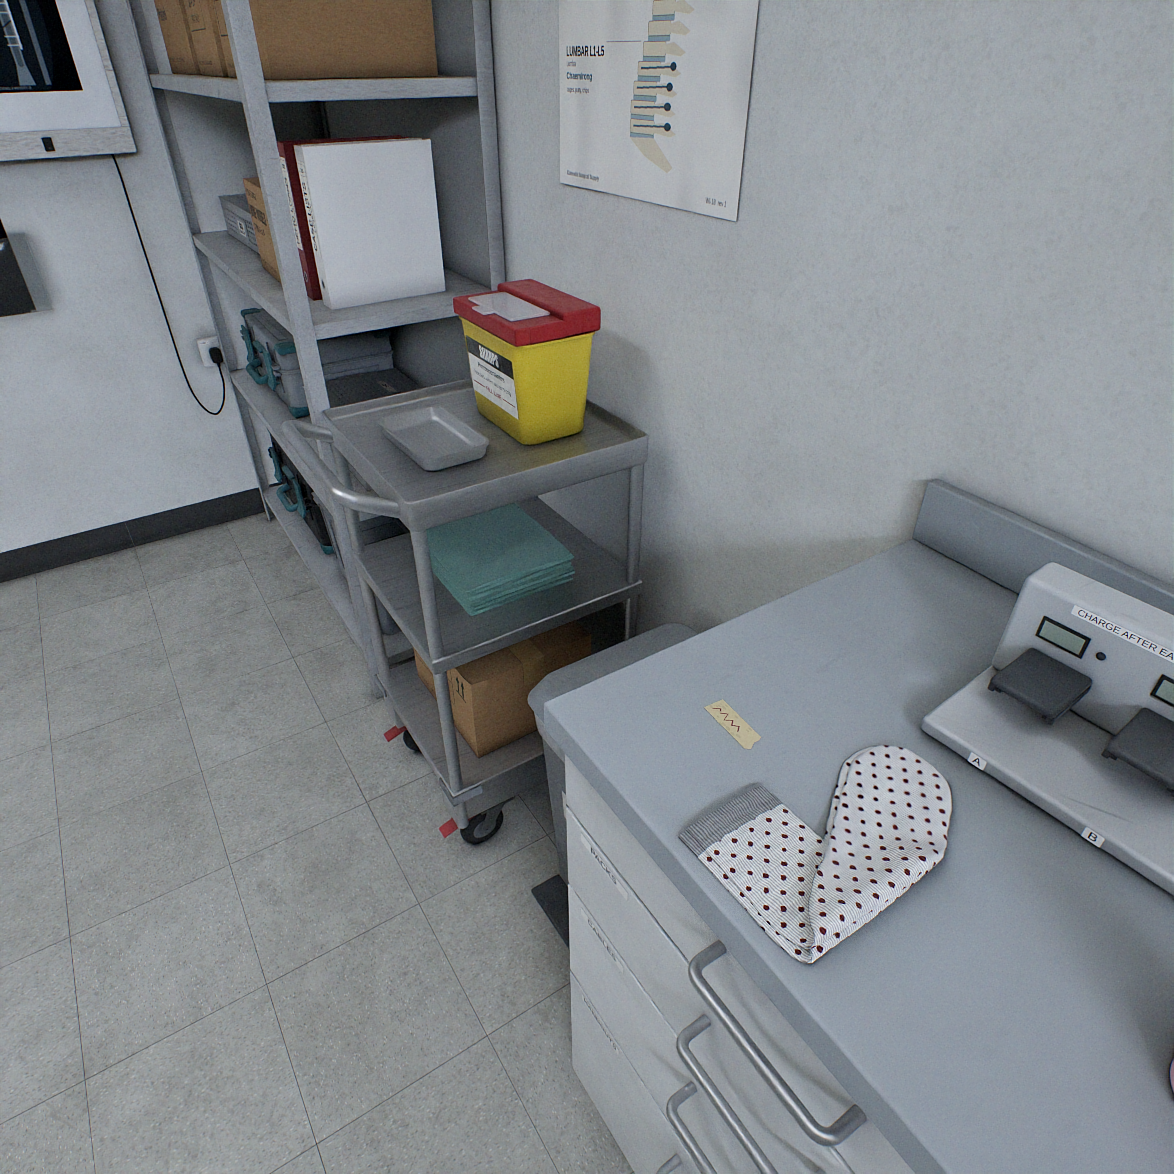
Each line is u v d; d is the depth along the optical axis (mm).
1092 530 768
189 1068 1277
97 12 1930
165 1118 1215
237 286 2425
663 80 1062
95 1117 1215
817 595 840
